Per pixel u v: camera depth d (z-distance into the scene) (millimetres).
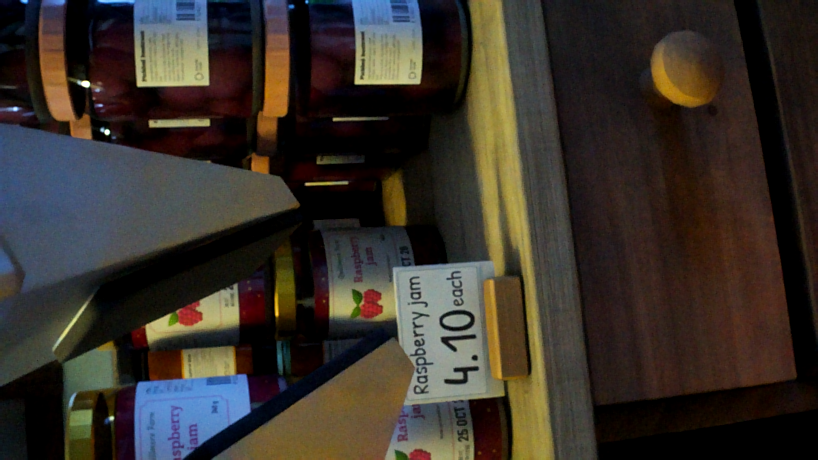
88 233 76
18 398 5768
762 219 406
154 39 379
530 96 376
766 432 559
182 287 93
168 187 88
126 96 387
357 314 471
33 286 68
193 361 591
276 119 478
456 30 415
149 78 383
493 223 402
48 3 373
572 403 352
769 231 406
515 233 374
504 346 360
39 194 75
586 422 352
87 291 78
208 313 448
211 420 360
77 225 76
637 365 376
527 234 364
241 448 74
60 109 389
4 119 389
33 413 6395
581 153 390
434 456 377
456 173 458
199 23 384
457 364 367
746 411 410
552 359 354
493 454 385
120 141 462
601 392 369
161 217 85
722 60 379
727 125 412
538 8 386
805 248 410
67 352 87
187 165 93
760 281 399
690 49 373
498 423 385
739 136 413
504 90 378
